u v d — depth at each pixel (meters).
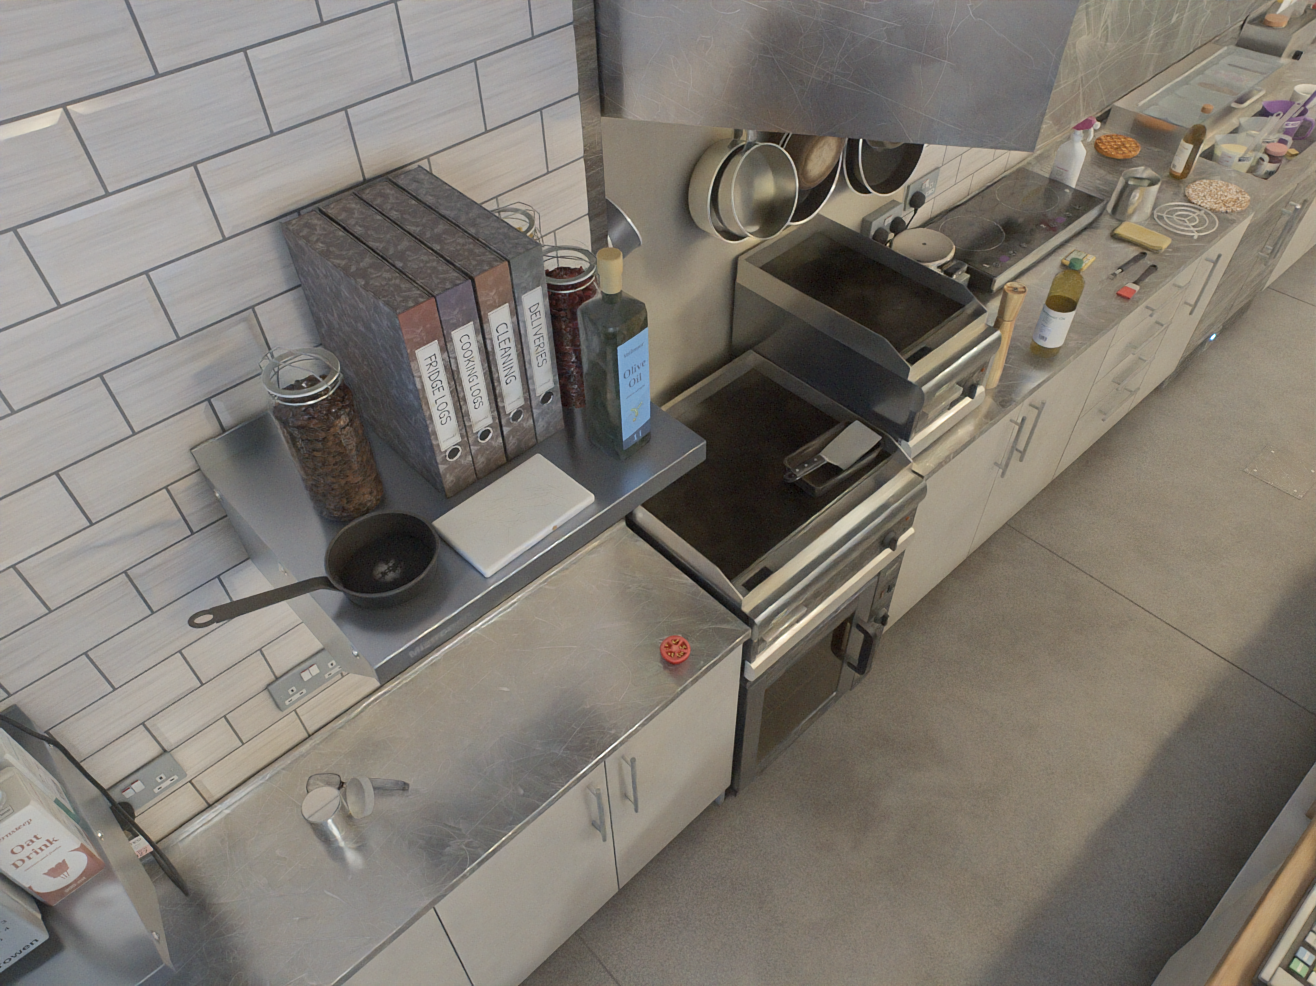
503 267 1.169
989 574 3.265
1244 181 3.227
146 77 1.067
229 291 1.264
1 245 1.057
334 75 1.206
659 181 2.088
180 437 1.331
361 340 1.239
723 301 2.503
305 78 1.184
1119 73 1.073
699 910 2.535
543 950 2.285
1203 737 2.849
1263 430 3.710
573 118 1.504
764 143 2.075
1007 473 2.923
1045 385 2.694
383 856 1.737
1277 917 1.629
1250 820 2.681
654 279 2.256
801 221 2.388
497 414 1.317
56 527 1.279
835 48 1.149
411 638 1.173
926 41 1.058
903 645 3.077
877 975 2.424
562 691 1.957
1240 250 3.405
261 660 1.681
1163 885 2.565
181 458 1.350
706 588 2.145
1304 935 1.578
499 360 1.250
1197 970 1.890
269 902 1.688
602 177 1.613
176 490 1.374
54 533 1.282
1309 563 3.276
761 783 2.768
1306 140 3.539
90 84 1.033
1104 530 3.388
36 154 1.034
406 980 1.839
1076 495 3.502
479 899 1.872
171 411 1.302
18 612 1.309
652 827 2.359
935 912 2.524
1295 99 3.541
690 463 1.403
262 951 1.634
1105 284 2.848
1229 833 2.657
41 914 1.225
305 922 1.664
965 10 1.007
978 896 2.550
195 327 1.261
